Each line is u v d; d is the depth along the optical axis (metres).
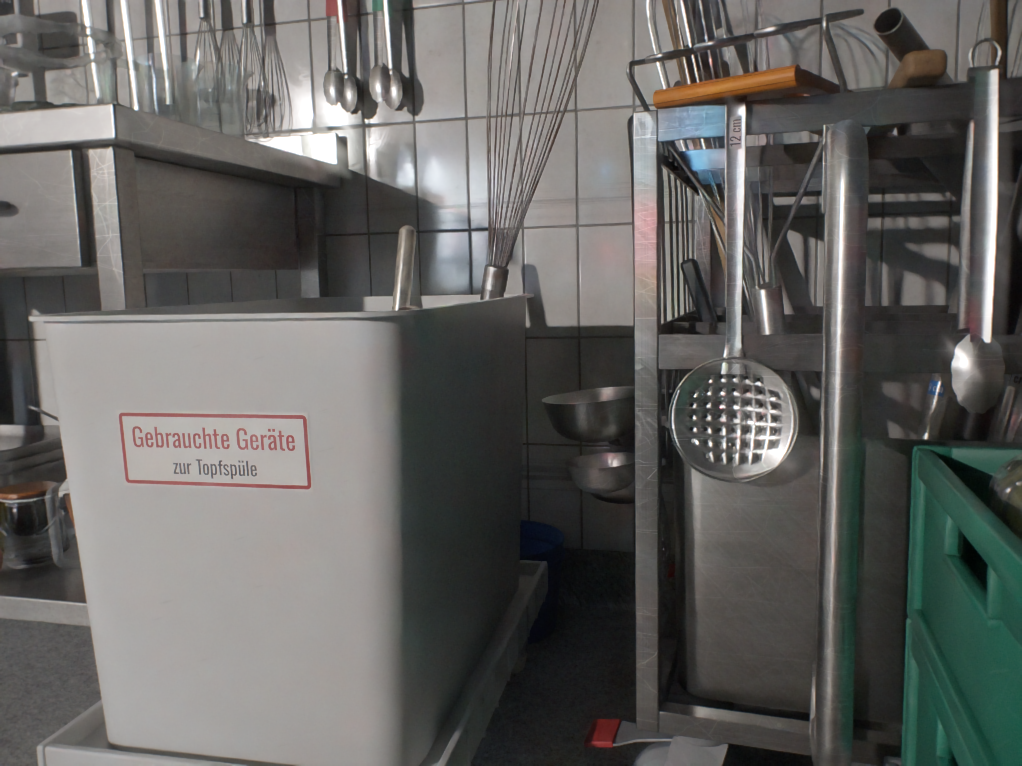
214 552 0.804
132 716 0.857
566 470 1.592
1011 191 1.028
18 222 1.083
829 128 0.772
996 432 0.978
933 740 0.679
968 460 0.725
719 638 0.906
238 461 0.781
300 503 0.775
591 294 1.538
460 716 0.930
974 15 1.331
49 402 1.871
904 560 0.835
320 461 0.764
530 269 1.561
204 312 1.108
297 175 1.453
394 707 0.801
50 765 0.848
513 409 1.198
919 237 1.390
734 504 0.881
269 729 0.824
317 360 0.748
